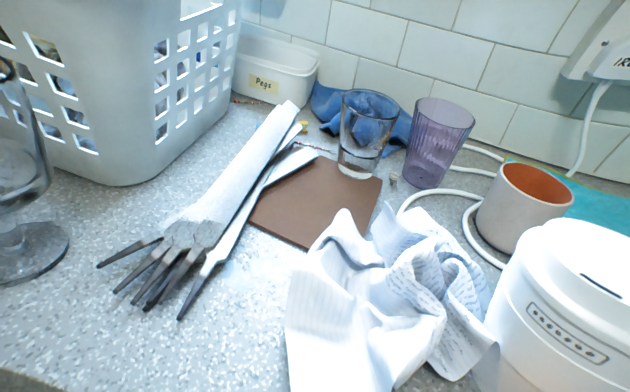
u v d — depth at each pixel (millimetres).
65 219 371
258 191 422
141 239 345
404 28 626
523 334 248
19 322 290
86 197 399
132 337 290
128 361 276
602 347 217
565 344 229
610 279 221
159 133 445
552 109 602
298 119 624
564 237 246
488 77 613
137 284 327
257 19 721
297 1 674
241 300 332
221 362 286
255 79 629
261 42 712
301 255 385
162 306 315
